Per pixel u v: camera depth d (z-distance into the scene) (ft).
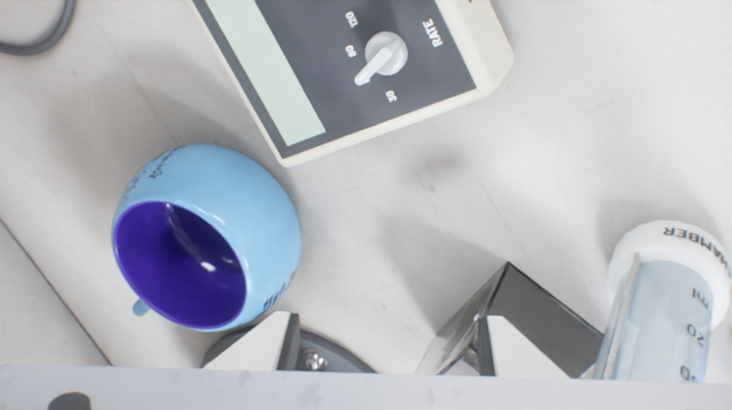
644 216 1.436
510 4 1.347
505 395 0.436
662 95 1.326
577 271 1.537
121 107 1.760
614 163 1.410
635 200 1.428
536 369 0.568
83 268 2.054
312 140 1.416
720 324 1.480
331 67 1.335
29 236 2.073
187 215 1.809
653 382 0.445
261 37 1.355
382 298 1.742
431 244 1.630
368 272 1.723
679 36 1.274
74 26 1.703
